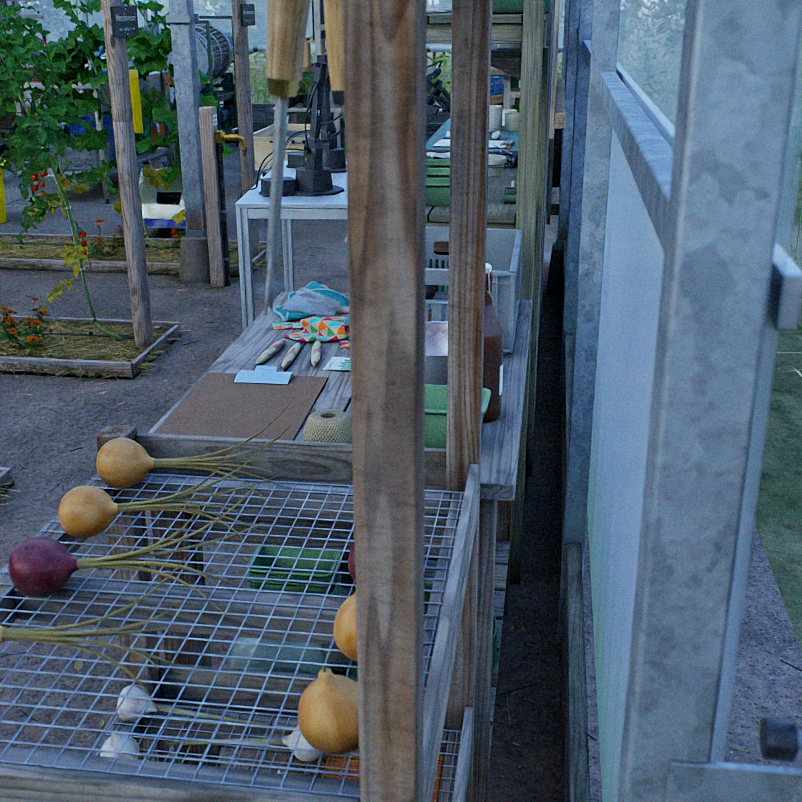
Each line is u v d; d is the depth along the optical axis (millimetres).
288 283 4678
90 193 8422
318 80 3656
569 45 5084
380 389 693
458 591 1156
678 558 596
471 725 1559
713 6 492
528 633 2560
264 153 7725
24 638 1043
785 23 491
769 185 517
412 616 752
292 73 736
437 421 1584
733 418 562
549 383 4224
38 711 2285
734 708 2288
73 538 1365
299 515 1457
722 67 501
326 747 923
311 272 5950
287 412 1762
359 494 723
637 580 644
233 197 8230
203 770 924
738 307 541
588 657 2466
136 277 4399
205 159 5414
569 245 3816
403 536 730
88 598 1199
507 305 2010
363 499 724
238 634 1188
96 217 7491
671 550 595
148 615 1196
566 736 1906
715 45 498
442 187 2535
